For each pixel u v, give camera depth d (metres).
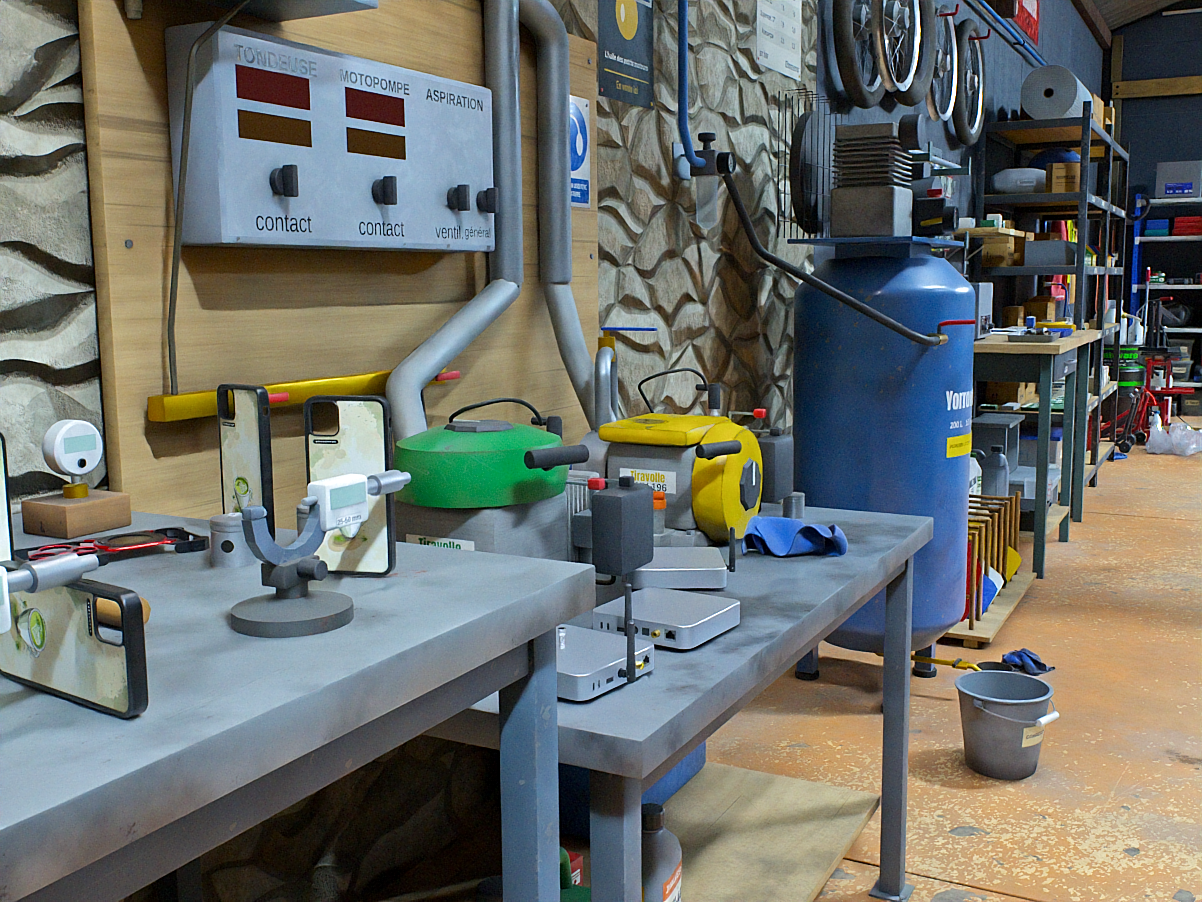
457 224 1.871
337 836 1.874
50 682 0.749
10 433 1.338
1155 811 2.611
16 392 1.341
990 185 5.952
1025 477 5.444
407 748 2.023
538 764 1.070
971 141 5.344
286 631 0.865
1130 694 3.340
